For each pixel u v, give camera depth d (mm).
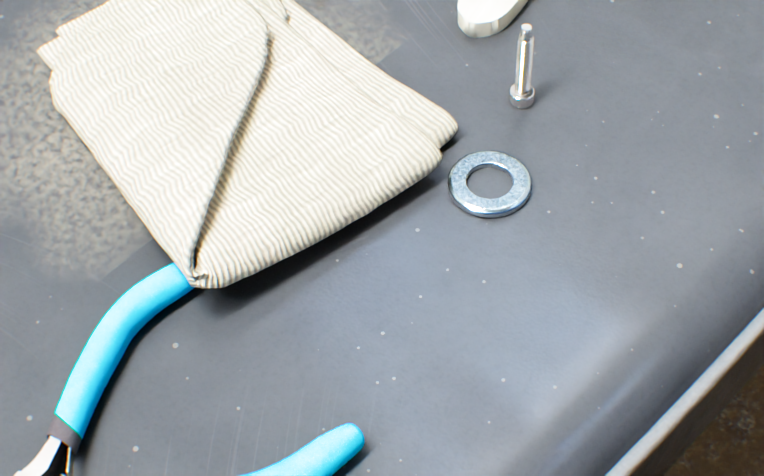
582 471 360
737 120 439
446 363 376
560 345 380
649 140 433
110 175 415
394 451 356
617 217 411
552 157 429
